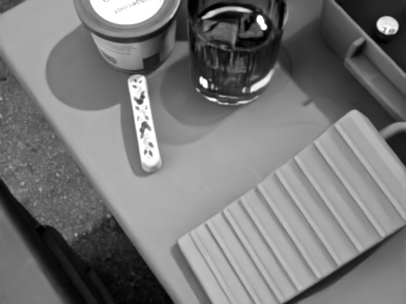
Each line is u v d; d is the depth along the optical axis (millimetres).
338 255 408
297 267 421
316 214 417
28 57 527
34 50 530
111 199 480
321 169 414
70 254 918
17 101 1340
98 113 507
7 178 1270
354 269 460
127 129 502
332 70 526
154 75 522
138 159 492
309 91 518
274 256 429
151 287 1187
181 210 476
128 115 507
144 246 466
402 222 384
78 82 518
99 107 509
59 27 539
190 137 500
